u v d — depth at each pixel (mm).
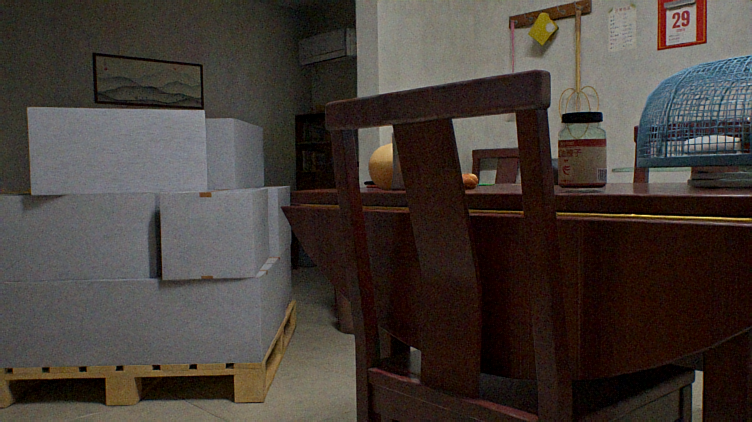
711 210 831
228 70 7046
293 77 7609
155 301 2339
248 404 2346
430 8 3336
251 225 2325
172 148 2465
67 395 2481
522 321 1007
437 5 3370
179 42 6667
